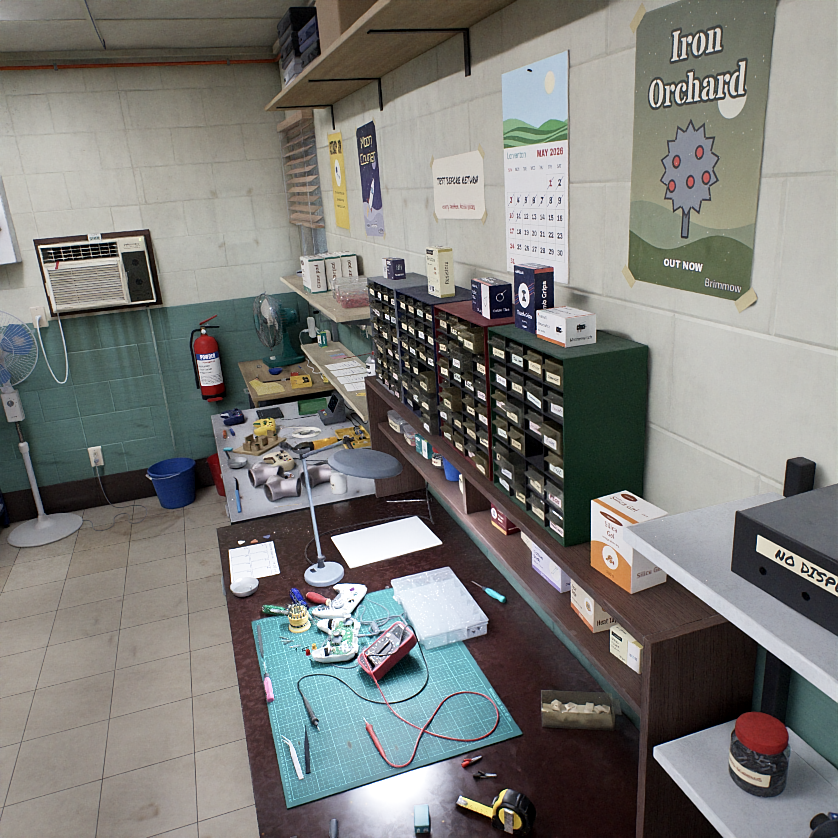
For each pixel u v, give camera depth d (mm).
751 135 911
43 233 3973
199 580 3550
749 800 904
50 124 3837
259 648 1761
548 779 1324
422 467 2063
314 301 2721
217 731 2546
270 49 4037
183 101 4003
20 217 3917
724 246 989
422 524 2321
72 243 3934
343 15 1771
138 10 3055
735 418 1026
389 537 2254
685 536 835
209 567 3666
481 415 1534
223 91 4051
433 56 1879
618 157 1188
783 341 920
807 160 840
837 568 623
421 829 1232
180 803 2257
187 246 4225
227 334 4443
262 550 2240
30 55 3698
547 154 1398
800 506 727
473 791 1311
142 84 3917
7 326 4049
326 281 2934
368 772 1367
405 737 1446
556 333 1221
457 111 1789
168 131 4022
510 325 1407
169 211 4141
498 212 1660
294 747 1442
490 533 1657
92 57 3786
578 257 1359
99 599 3449
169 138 4034
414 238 2280
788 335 910
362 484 2676
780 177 884
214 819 2190
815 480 907
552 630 1759
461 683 1587
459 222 1897
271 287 4445
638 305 1206
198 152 4100
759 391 973
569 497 1215
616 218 1221
